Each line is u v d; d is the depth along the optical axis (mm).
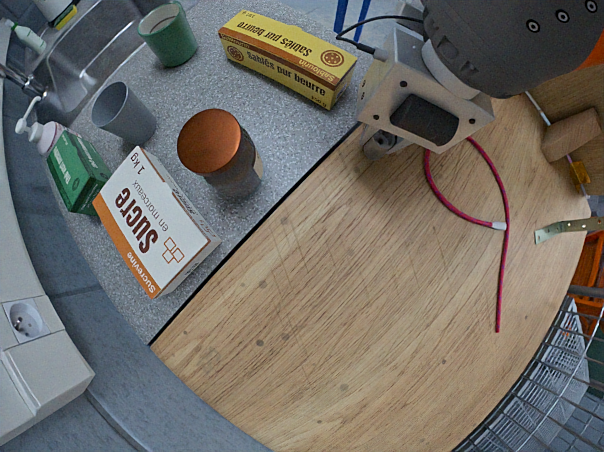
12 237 146
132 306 313
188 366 308
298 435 300
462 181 328
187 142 201
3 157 169
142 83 339
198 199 325
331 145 330
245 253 320
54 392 96
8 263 125
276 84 337
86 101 335
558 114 293
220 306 315
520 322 311
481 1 67
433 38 116
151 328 311
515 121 337
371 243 321
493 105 339
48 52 357
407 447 295
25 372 81
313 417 303
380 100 191
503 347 308
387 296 316
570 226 293
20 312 120
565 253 319
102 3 386
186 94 336
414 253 320
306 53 271
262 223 326
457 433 295
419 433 297
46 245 246
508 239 314
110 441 131
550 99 289
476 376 305
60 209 324
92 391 167
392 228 322
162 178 280
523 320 311
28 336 117
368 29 1316
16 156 248
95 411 148
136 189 269
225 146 201
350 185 326
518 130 336
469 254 320
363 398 305
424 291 316
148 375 266
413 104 173
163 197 268
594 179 274
